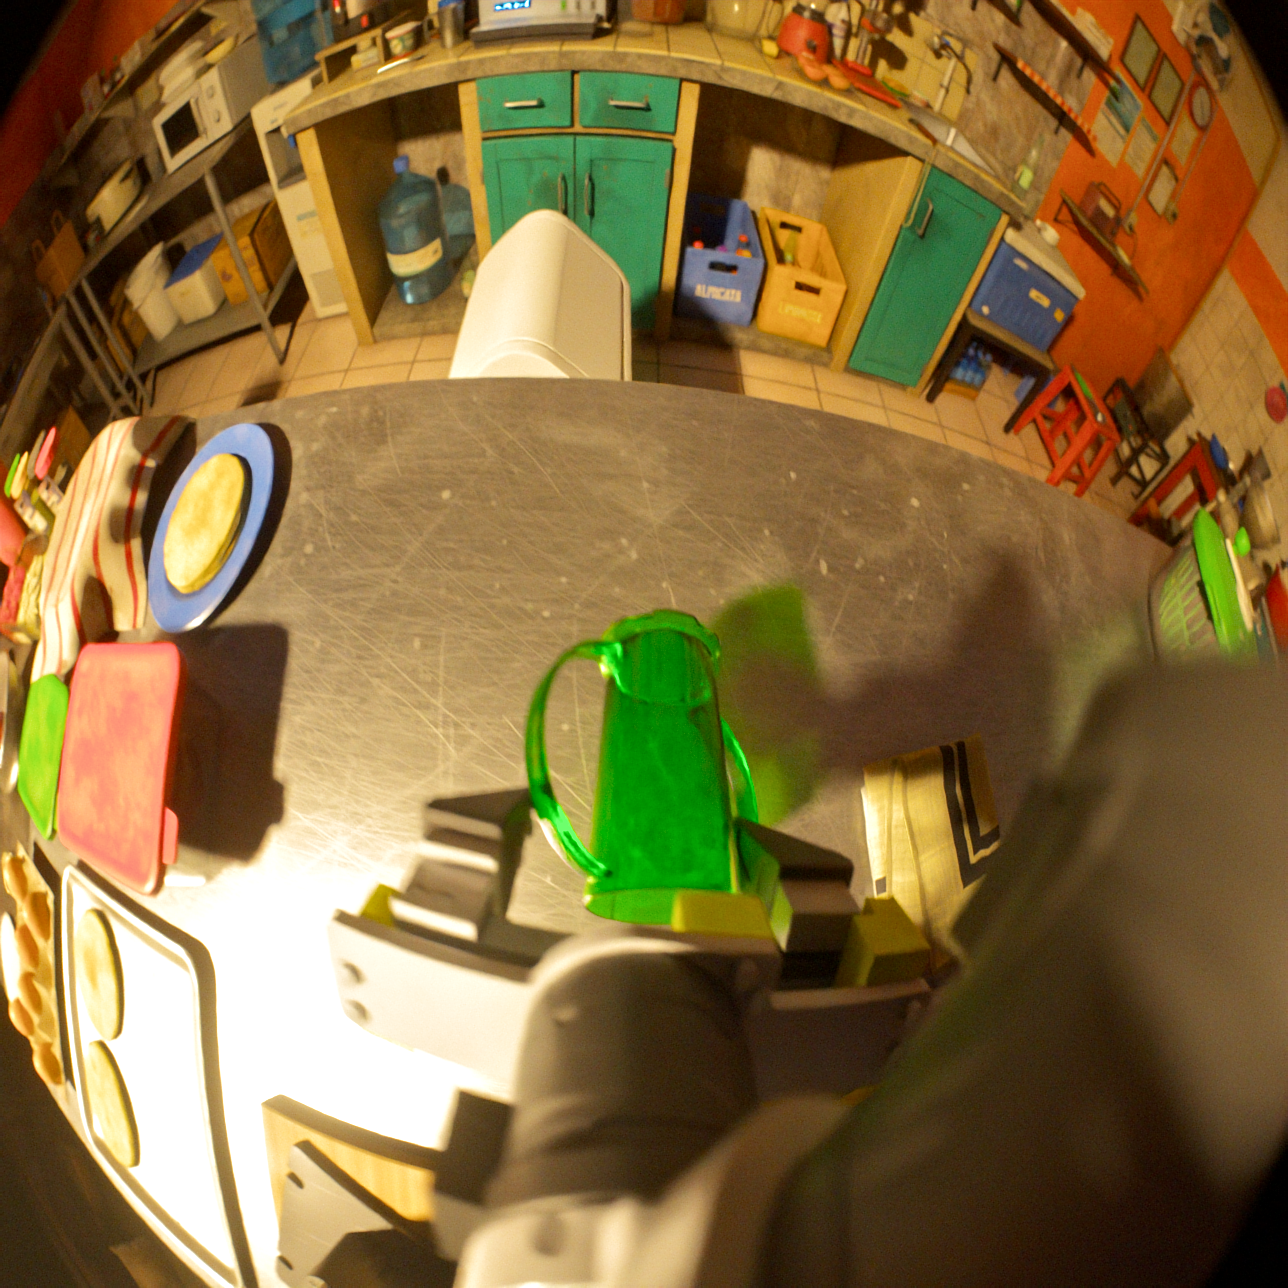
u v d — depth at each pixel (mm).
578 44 865
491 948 100
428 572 337
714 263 1691
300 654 306
